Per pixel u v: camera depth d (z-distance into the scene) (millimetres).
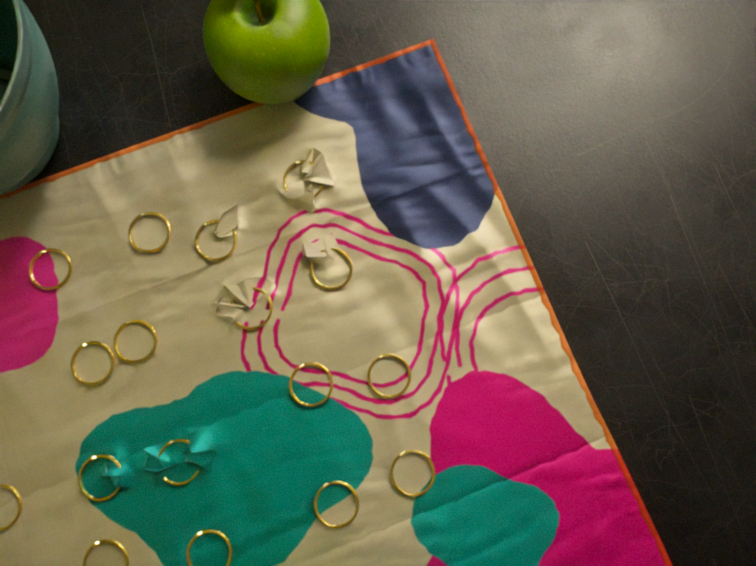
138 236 404
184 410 385
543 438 381
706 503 375
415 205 407
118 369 389
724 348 391
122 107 420
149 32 430
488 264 400
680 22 429
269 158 413
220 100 421
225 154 413
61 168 413
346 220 405
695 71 423
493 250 401
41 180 411
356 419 383
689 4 431
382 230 404
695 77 422
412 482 377
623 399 385
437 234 403
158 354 391
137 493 376
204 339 392
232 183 410
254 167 411
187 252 402
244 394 386
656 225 404
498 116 418
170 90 422
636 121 417
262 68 359
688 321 394
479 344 391
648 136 415
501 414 383
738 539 371
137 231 404
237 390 386
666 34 428
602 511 373
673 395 386
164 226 405
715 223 404
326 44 377
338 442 381
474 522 373
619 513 373
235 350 391
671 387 387
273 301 396
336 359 390
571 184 409
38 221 406
